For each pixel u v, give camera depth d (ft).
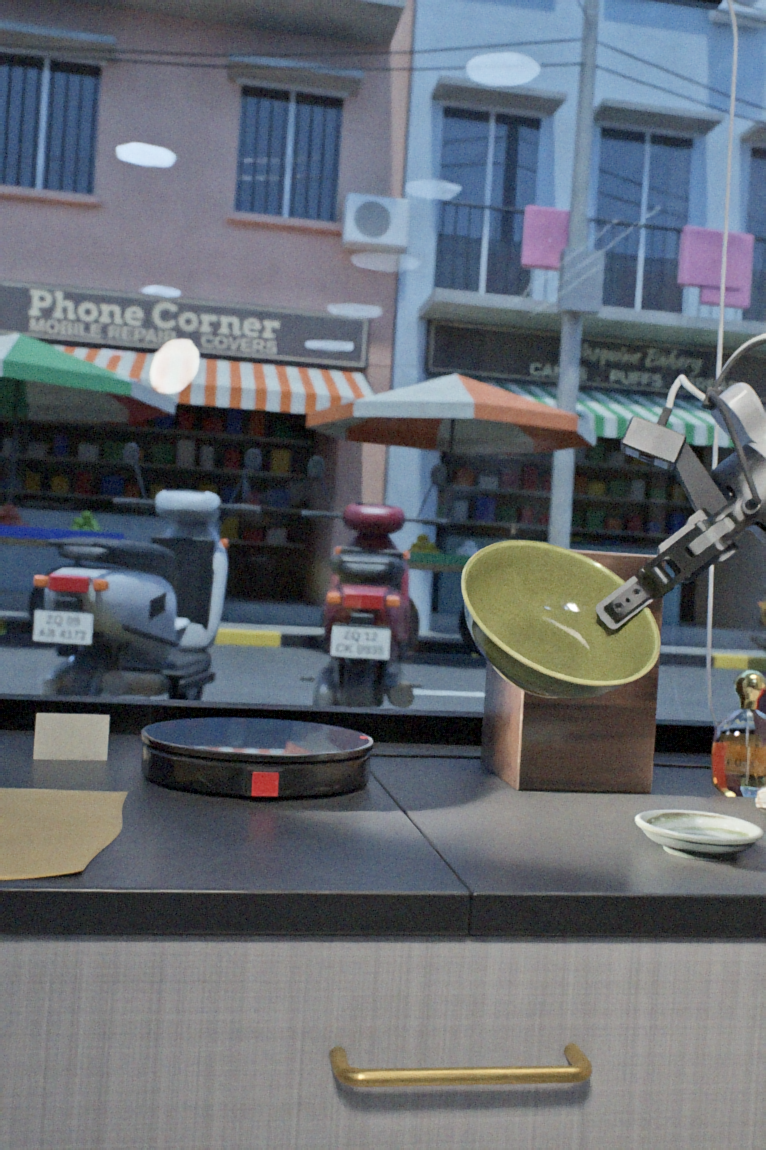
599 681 2.398
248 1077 2.359
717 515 2.544
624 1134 2.502
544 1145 2.471
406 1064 2.416
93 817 2.844
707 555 2.486
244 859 2.541
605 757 3.603
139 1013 2.319
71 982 2.295
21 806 2.922
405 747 4.298
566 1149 2.479
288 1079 2.373
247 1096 2.359
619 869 2.654
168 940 2.328
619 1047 2.499
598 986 2.489
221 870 2.439
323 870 2.489
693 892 2.492
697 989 2.529
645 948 2.507
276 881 2.380
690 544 2.502
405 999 2.415
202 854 2.562
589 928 2.436
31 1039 2.283
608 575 2.738
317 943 2.381
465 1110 2.439
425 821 3.041
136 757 3.740
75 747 3.641
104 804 2.998
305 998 2.378
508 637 2.660
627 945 2.500
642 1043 2.508
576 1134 2.483
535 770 3.563
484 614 2.666
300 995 2.376
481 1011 2.444
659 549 2.631
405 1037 2.415
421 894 2.373
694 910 2.477
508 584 2.741
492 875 2.532
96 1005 2.304
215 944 2.345
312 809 3.105
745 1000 2.549
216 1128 2.348
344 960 2.391
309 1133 2.382
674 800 3.556
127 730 4.212
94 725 3.673
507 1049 2.455
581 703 3.588
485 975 2.445
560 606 2.768
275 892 2.320
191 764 3.175
